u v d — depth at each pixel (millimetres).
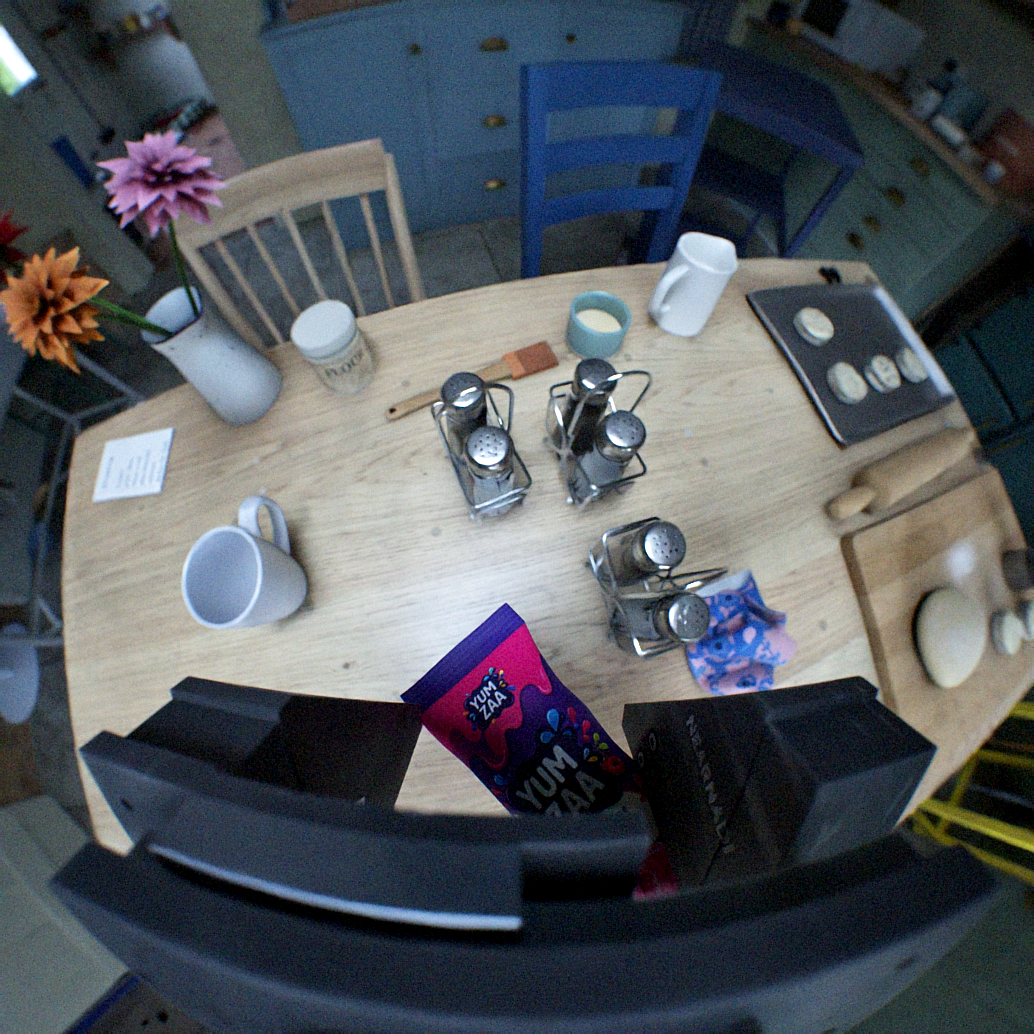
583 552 369
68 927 465
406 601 353
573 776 105
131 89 1733
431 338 433
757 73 688
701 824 64
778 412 422
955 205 702
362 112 927
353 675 332
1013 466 924
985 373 952
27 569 1036
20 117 553
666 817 82
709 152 1125
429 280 1435
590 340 393
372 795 82
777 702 51
